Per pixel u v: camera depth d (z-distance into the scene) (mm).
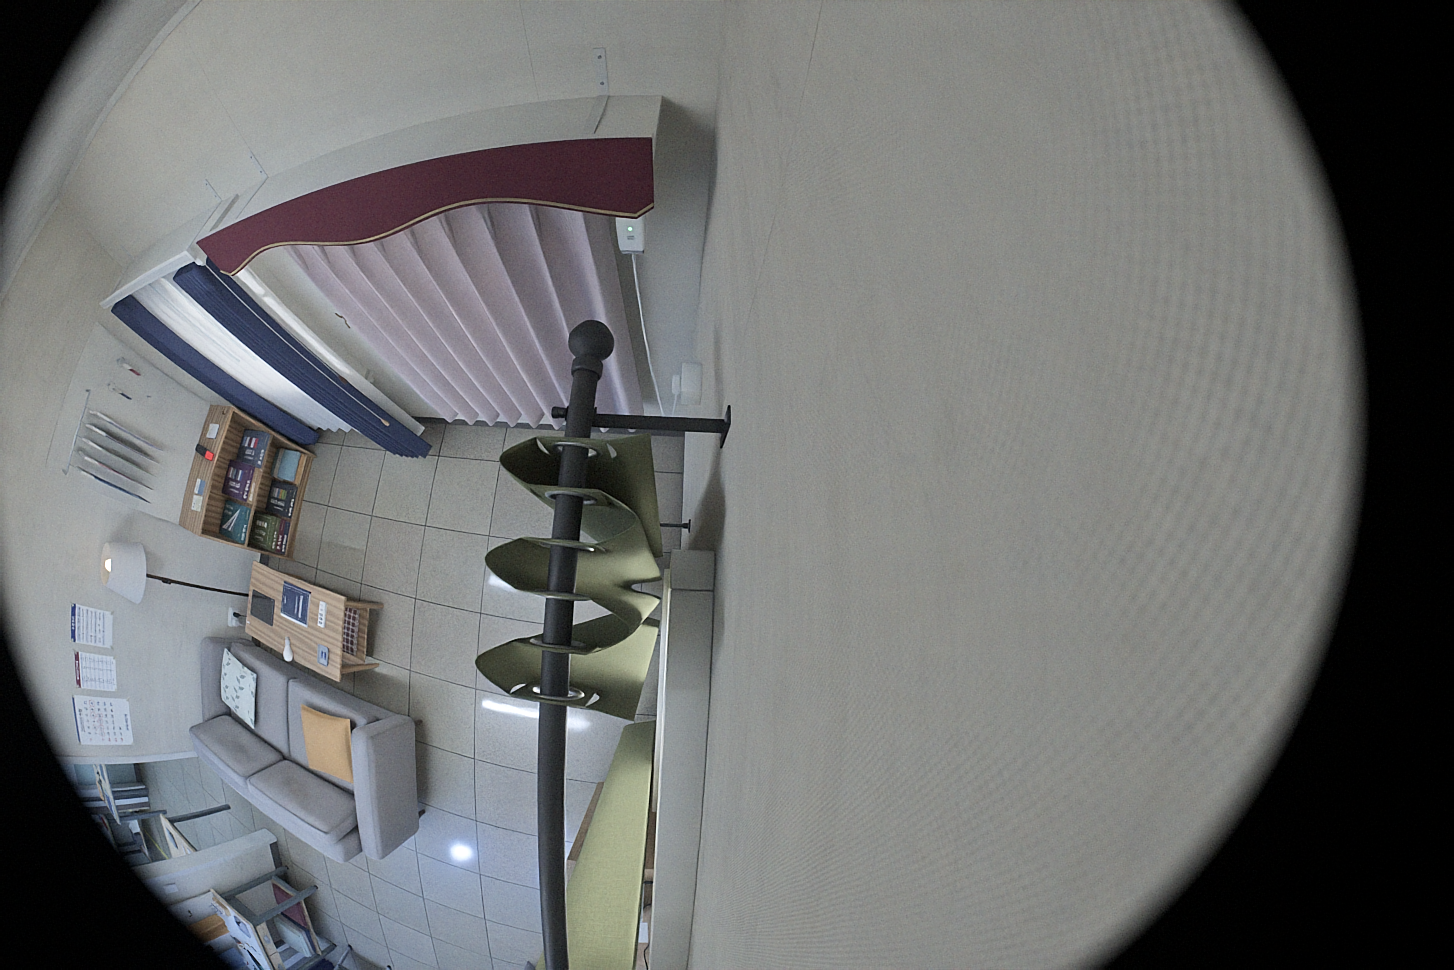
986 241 59
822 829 89
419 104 652
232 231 585
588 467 496
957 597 64
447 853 1303
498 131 643
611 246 944
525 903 1192
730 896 163
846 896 58
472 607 1987
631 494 630
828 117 134
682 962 234
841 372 138
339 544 2078
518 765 1626
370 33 461
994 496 58
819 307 162
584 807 1539
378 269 939
